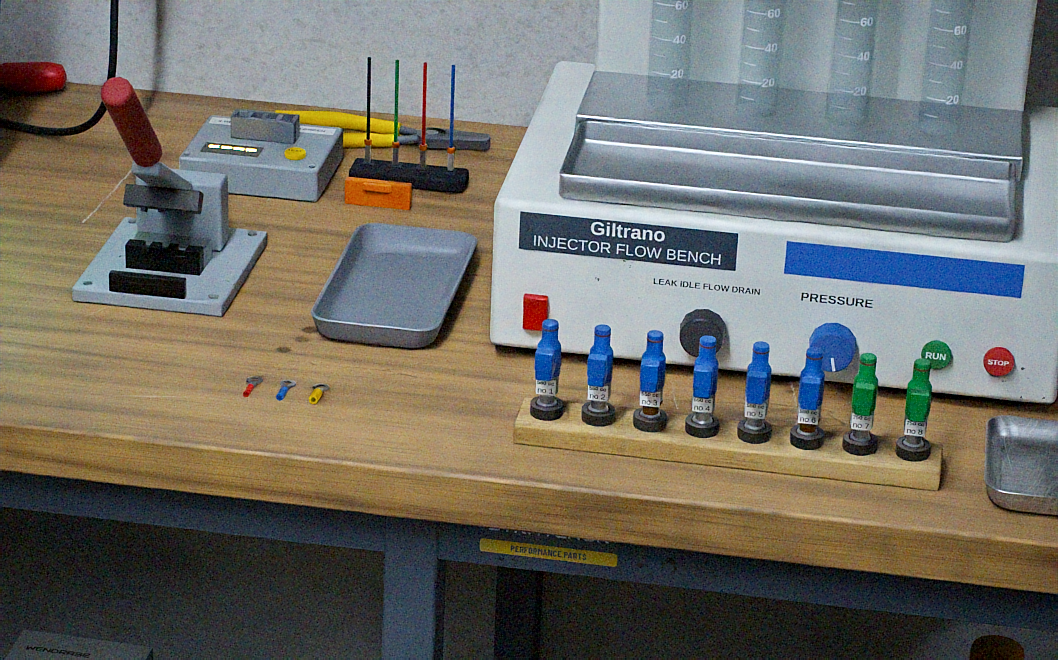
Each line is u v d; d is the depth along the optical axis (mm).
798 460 1926
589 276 2033
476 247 2257
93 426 1958
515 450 1950
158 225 2198
